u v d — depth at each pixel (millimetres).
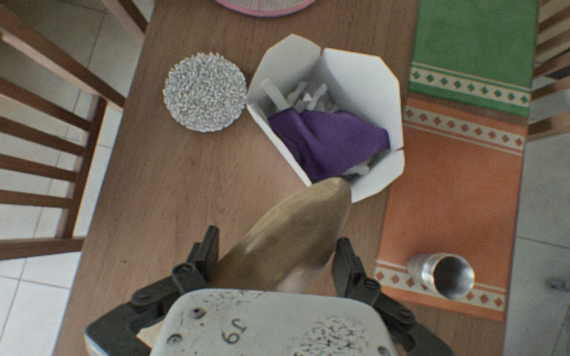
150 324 148
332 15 606
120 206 526
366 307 141
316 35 597
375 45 607
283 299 138
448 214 578
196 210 537
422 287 557
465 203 584
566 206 1441
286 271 191
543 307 1372
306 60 502
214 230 193
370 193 429
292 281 195
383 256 557
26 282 1184
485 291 567
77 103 1281
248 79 574
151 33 566
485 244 578
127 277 513
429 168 585
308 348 113
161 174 538
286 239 196
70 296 502
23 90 519
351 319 131
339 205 205
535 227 1413
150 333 183
